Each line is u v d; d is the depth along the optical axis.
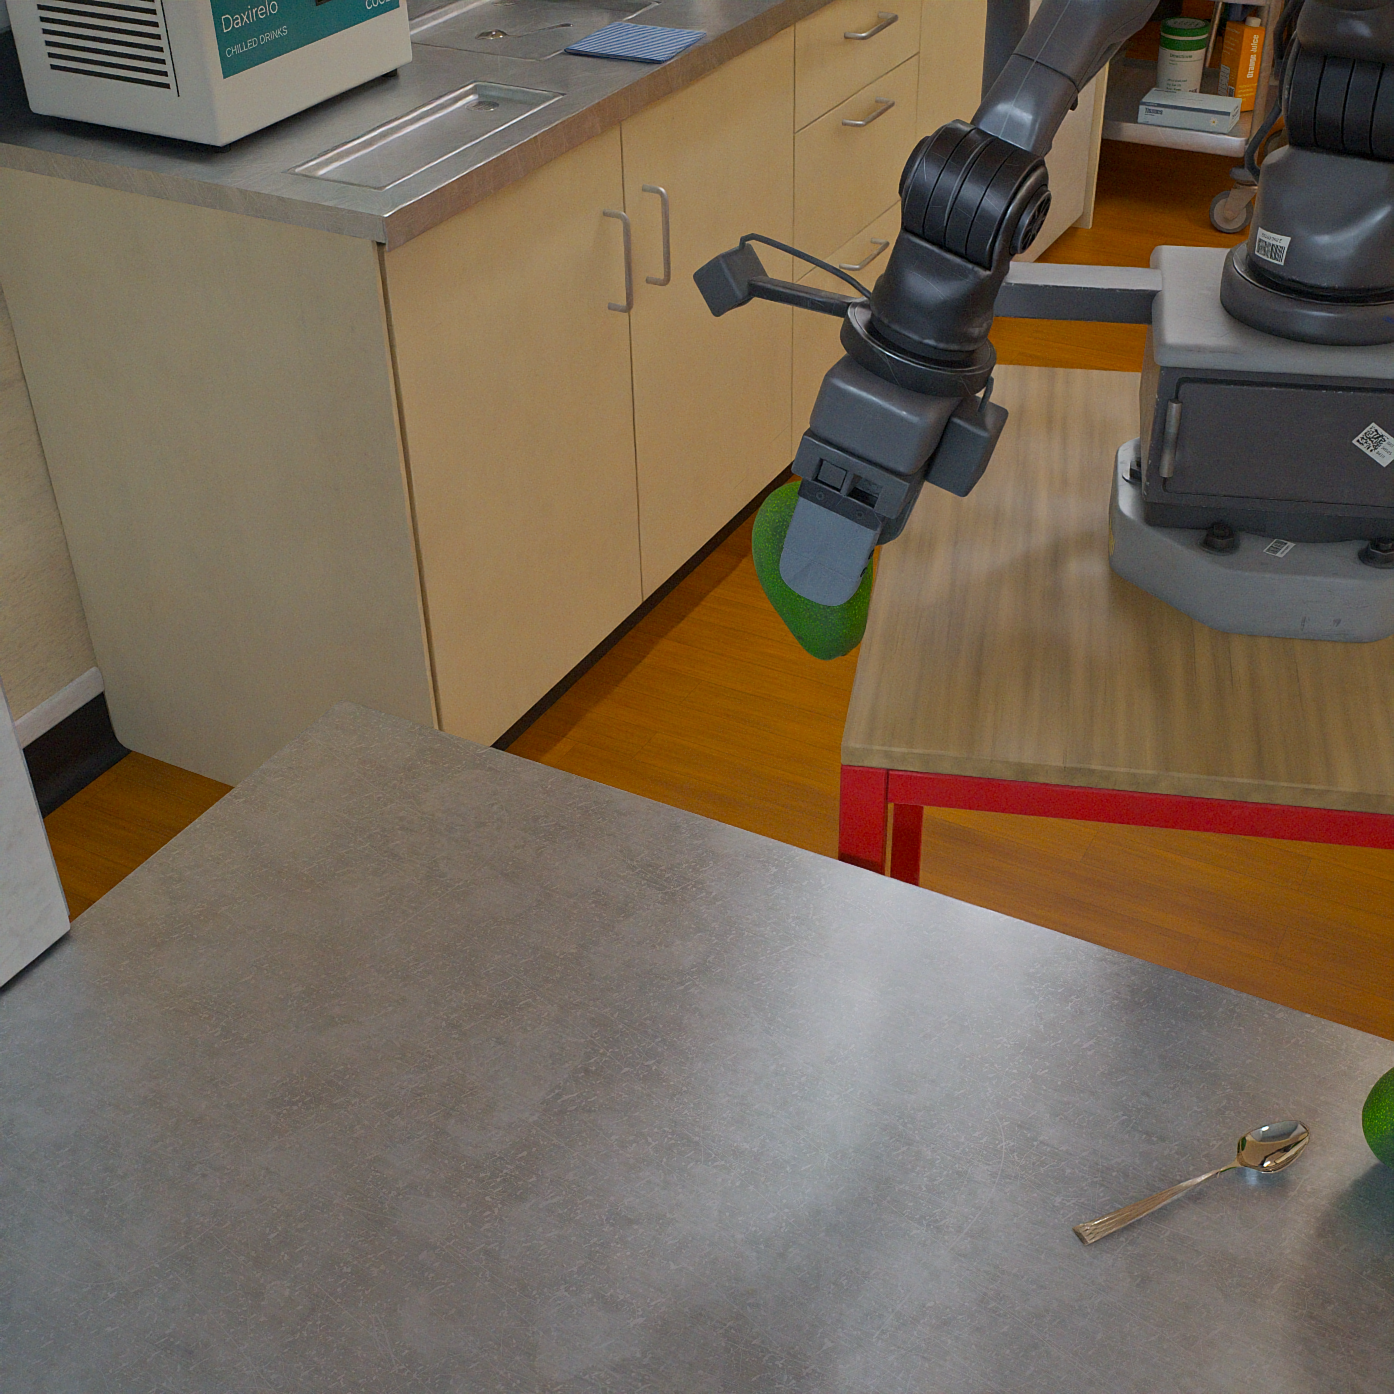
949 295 0.779
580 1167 0.858
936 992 0.947
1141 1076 0.897
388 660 2.308
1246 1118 0.874
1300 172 1.092
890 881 1.019
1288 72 1.061
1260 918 2.347
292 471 2.213
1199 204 4.416
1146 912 2.361
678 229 2.554
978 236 0.762
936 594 1.213
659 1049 0.918
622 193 2.396
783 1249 0.817
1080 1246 0.815
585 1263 0.813
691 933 0.987
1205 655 1.148
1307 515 1.158
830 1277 0.805
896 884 1.017
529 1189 0.848
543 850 1.047
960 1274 0.804
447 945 0.984
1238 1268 0.804
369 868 1.037
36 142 2.156
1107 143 4.789
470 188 2.057
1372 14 0.989
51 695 2.564
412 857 1.044
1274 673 1.131
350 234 1.971
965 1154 0.859
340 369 2.085
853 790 1.098
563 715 2.743
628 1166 0.858
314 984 0.961
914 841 1.766
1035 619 1.186
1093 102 4.103
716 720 2.725
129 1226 0.835
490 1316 0.792
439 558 2.242
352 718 1.157
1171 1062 0.904
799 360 3.034
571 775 1.104
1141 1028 0.923
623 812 1.074
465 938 0.988
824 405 0.802
